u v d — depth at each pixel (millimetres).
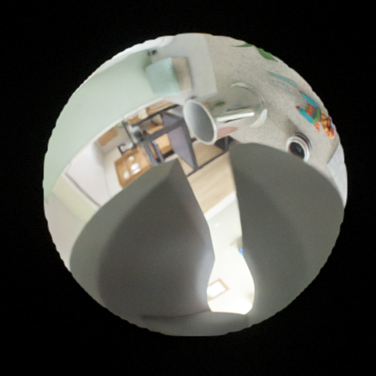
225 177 1545
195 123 228
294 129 162
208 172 1625
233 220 2385
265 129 225
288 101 134
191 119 222
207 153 1815
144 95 599
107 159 4309
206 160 1742
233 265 1907
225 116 154
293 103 127
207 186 1515
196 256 58
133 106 609
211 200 1410
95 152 3593
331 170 113
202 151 1853
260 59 101
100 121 532
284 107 151
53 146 319
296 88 96
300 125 144
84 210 1359
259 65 118
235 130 199
